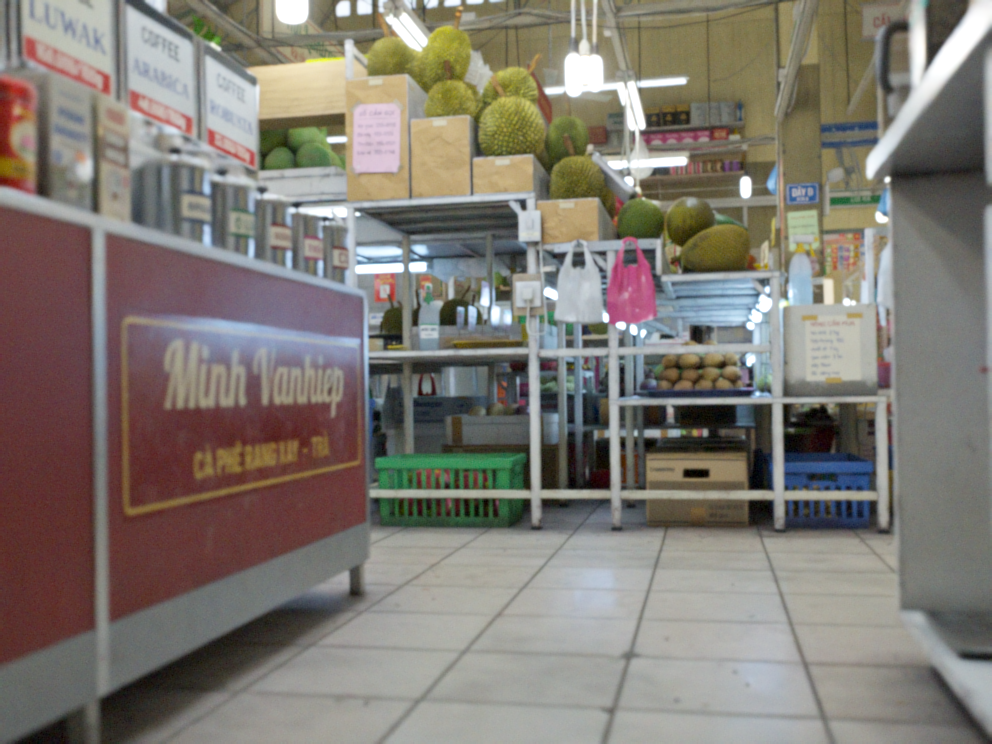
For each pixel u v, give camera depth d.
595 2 4.815
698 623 2.063
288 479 1.976
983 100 1.263
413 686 1.655
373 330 12.386
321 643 1.949
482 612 2.198
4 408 1.184
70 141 1.372
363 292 2.424
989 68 1.051
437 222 4.025
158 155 1.774
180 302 1.584
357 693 1.621
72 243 1.317
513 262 5.301
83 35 1.792
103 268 1.378
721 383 3.433
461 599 2.338
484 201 3.537
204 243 1.690
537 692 1.611
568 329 6.299
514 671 1.733
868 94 11.281
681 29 11.698
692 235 3.505
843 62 11.338
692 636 1.956
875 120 10.587
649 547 3.055
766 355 3.964
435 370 5.386
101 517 1.363
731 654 1.820
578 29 11.936
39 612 1.238
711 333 6.136
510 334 4.252
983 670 1.338
